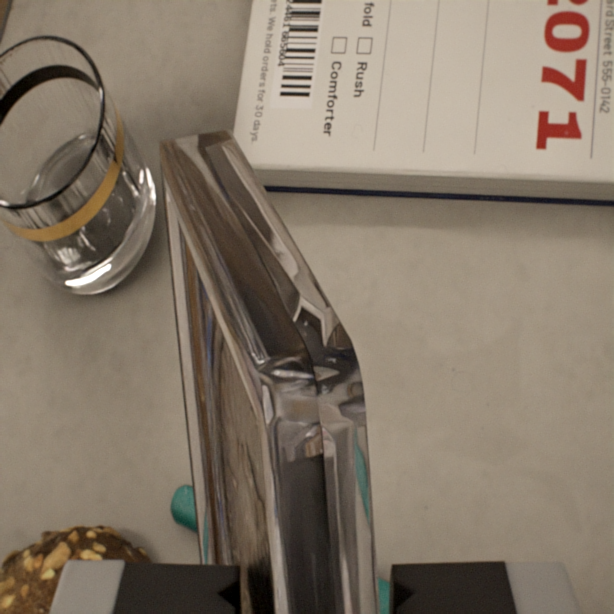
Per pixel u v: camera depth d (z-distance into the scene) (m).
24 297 0.541
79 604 0.125
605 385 0.485
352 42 0.528
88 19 0.572
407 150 0.511
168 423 0.514
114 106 0.498
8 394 0.531
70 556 0.479
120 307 0.531
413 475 0.490
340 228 0.522
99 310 0.533
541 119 0.504
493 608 0.125
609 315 0.491
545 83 0.507
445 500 0.485
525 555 0.474
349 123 0.519
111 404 0.521
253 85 0.532
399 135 0.513
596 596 0.465
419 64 0.520
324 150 0.518
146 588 0.128
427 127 0.512
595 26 0.510
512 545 0.476
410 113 0.515
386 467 0.492
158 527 0.503
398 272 0.512
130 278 0.534
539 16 0.515
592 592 0.466
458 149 0.507
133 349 0.525
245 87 0.532
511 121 0.506
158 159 0.546
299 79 0.528
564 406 0.485
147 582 0.129
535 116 0.504
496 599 0.126
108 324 0.530
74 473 0.516
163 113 0.552
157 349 0.523
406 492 0.488
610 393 0.483
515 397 0.490
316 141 0.520
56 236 0.495
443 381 0.497
